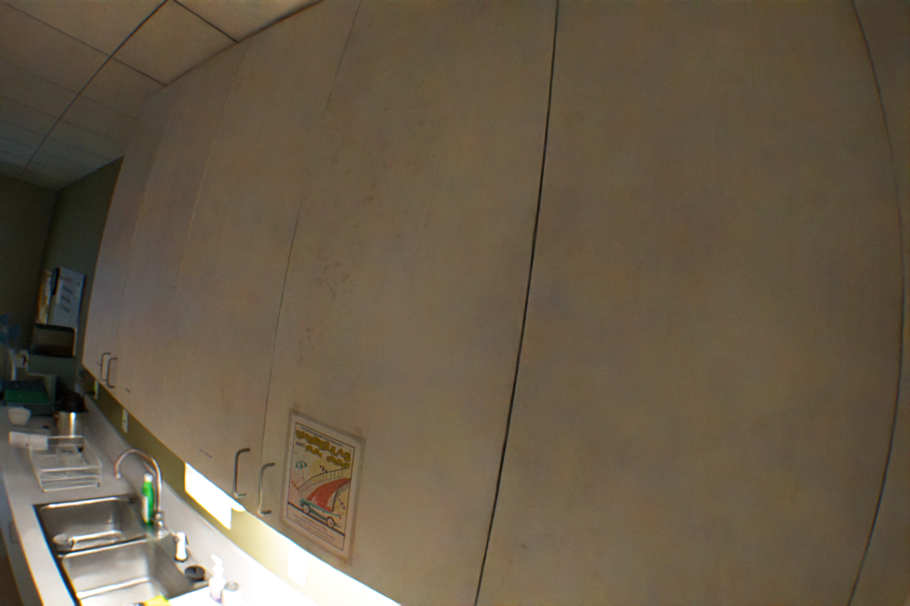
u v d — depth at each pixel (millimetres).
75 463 1484
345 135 745
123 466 1593
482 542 499
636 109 508
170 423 890
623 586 411
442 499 536
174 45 1114
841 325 357
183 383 879
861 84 367
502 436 516
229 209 892
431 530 534
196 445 820
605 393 470
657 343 453
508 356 532
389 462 583
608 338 480
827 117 389
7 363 3260
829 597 296
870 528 294
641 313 467
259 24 1029
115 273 1240
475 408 539
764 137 426
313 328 694
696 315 438
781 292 396
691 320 439
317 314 695
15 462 1219
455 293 582
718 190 446
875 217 350
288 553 1031
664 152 483
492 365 539
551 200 542
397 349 609
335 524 607
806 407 362
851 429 332
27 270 3495
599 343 484
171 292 974
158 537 1228
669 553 397
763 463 373
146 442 1517
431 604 511
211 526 1206
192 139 1085
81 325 2246
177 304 946
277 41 961
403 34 733
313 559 987
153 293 1033
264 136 880
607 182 511
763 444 377
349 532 592
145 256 1108
